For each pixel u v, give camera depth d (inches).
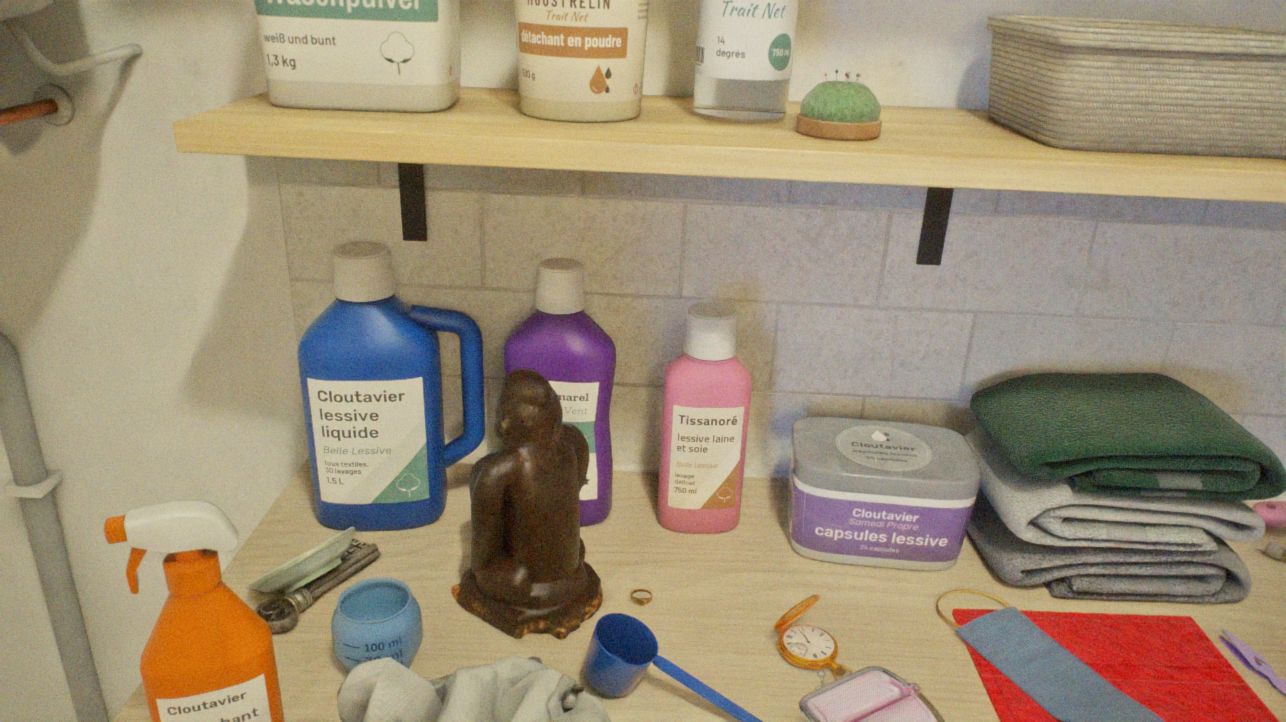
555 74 27.32
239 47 34.21
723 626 30.99
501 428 29.36
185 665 21.82
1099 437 31.51
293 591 30.61
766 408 38.97
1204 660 30.14
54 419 40.64
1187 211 35.18
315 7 26.89
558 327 33.03
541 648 29.65
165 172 36.15
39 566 41.92
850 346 37.75
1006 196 35.16
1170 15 32.87
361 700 23.32
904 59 33.71
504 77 34.36
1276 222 35.25
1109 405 33.91
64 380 39.86
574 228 36.13
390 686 23.08
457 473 39.36
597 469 35.10
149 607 44.57
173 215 36.82
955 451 34.64
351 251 32.11
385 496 34.51
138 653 45.71
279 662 28.61
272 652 23.18
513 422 29.01
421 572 33.02
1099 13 32.91
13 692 46.95
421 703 23.65
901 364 38.00
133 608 44.62
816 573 33.90
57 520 41.81
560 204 35.77
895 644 30.51
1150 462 31.29
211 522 21.22
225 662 22.17
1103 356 37.61
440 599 31.69
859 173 25.50
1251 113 26.27
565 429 30.63
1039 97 27.59
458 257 36.73
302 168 35.50
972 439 36.78
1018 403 34.67
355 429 33.29
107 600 44.47
